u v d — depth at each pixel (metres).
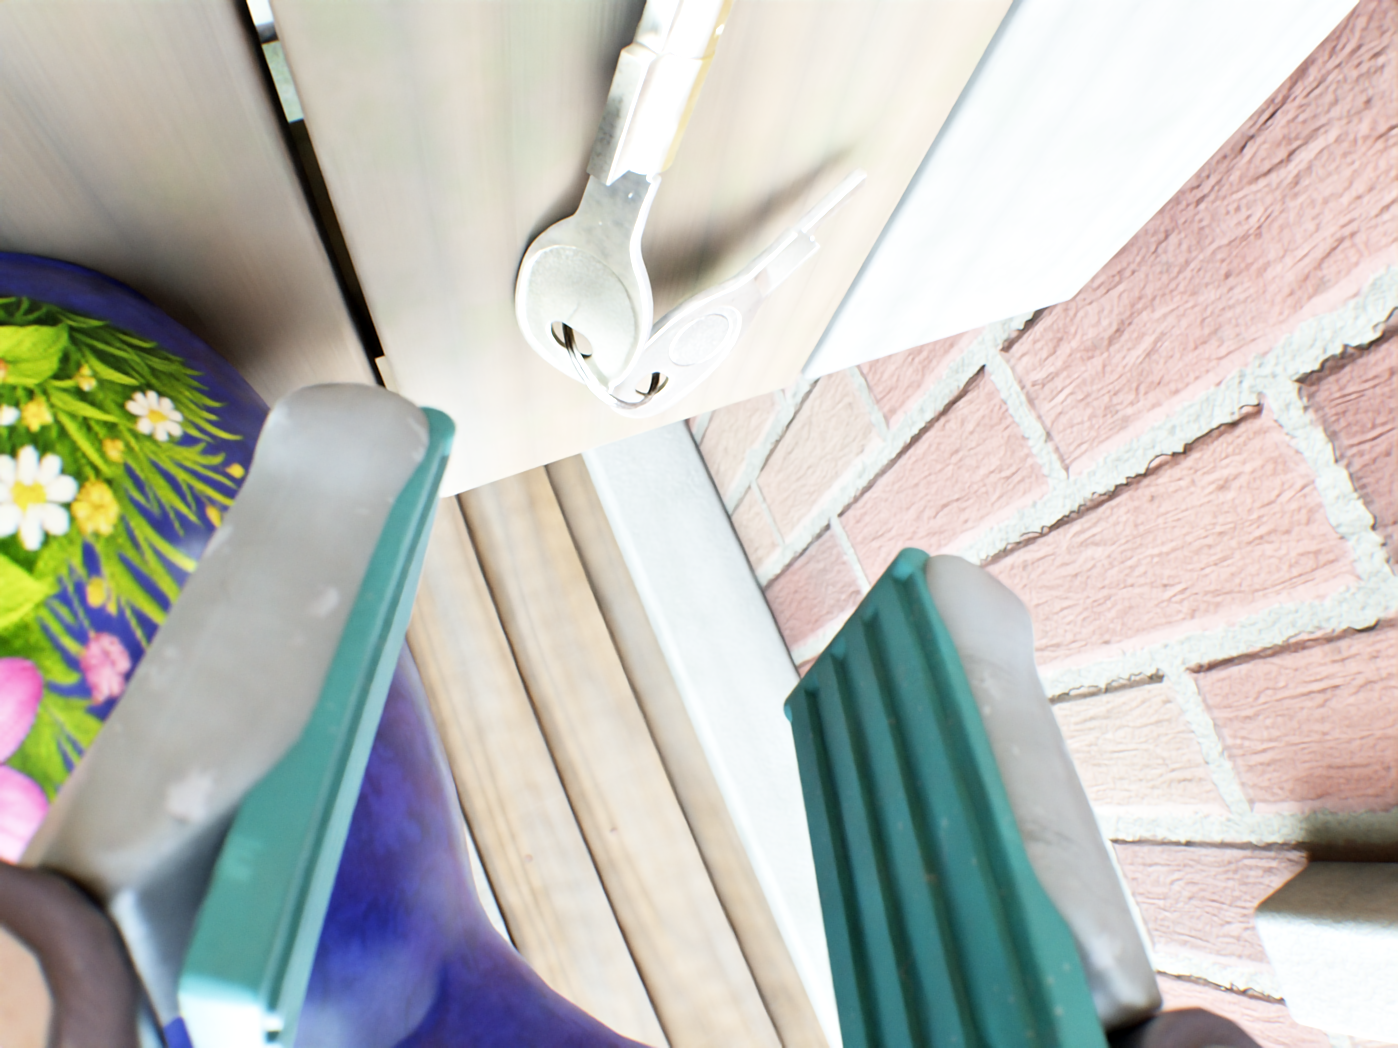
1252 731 0.275
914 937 0.056
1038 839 0.052
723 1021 0.663
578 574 0.768
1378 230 0.182
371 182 0.107
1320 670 0.240
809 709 0.081
